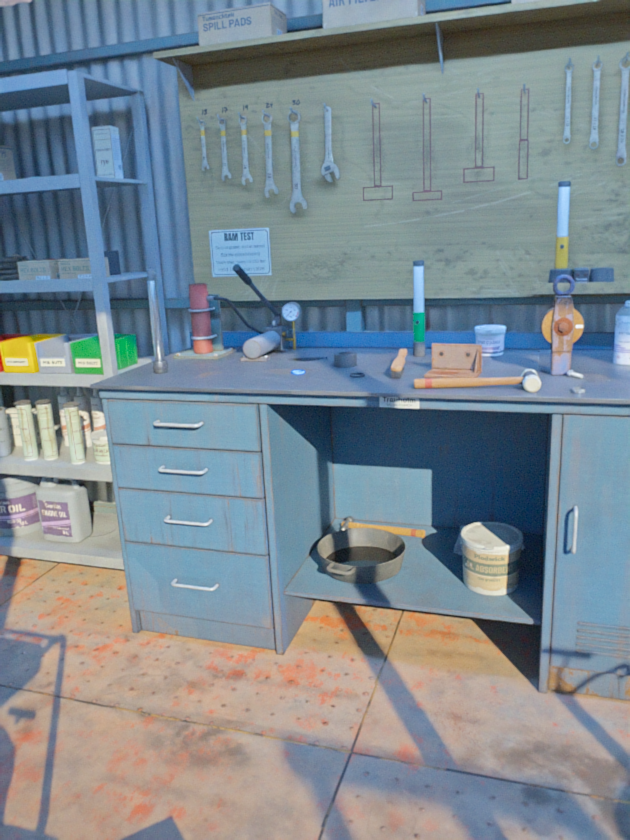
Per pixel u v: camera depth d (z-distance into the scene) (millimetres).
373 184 2423
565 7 1999
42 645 2416
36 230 2983
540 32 2148
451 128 2300
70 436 2693
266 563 2202
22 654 2368
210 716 2024
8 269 2658
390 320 2621
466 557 2209
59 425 3215
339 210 2483
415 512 2707
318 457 2580
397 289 2495
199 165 2595
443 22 2106
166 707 2071
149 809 1702
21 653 2373
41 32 2737
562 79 2165
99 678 2222
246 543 2204
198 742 1922
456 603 2150
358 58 2329
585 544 1894
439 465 2627
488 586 2177
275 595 2243
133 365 2707
